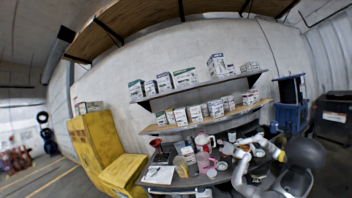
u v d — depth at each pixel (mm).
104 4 1255
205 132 980
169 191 468
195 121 708
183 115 709
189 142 820
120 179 494
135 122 1063
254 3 661
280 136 438
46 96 2046
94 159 625
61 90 1278
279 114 651
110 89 1089
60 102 1313
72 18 1420
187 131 1000
